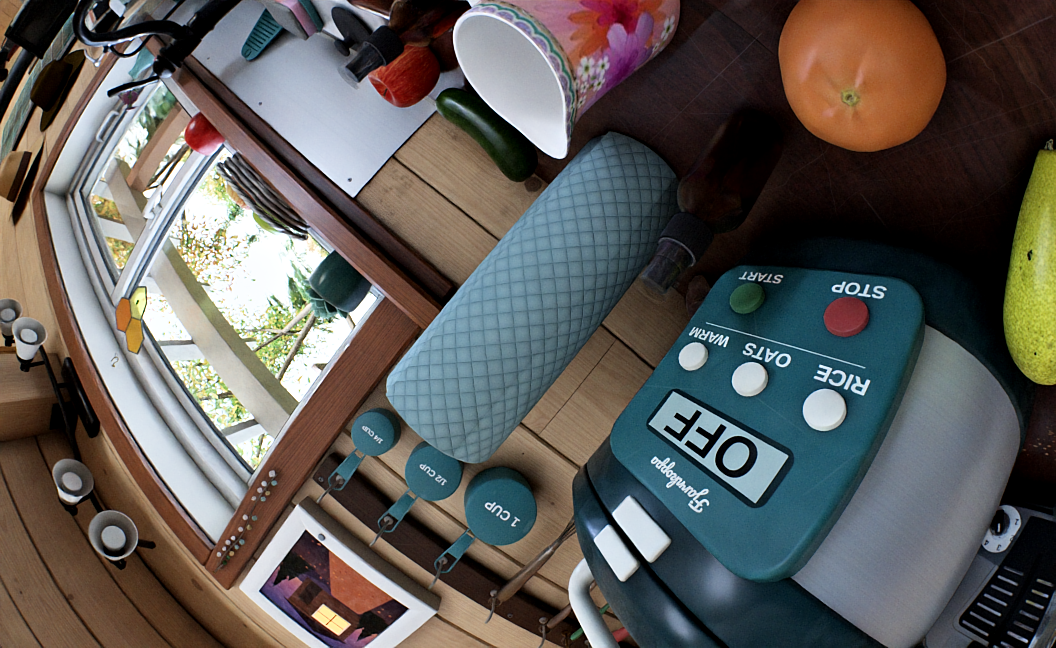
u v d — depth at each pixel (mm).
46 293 381
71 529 240
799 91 82
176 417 471
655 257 144
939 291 88
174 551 362
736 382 138
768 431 114
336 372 379
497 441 237
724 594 90
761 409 123
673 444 147
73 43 433
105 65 405
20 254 379
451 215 415
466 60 144
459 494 391
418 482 341
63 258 406
